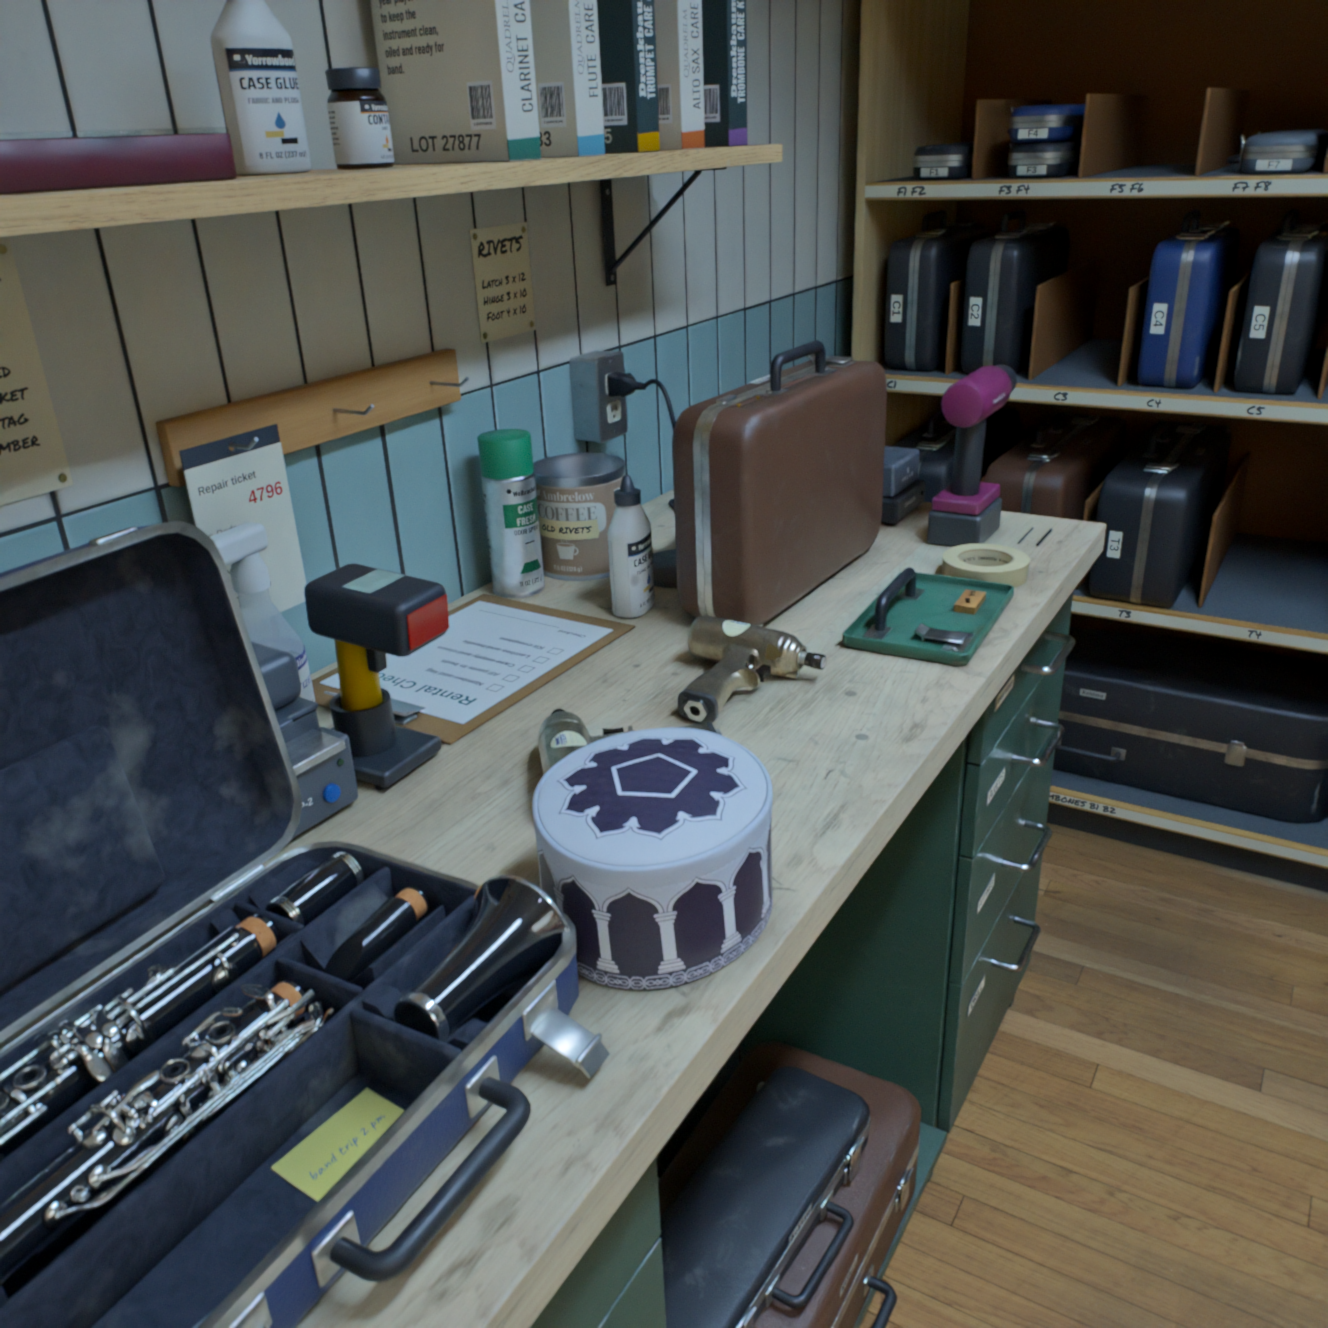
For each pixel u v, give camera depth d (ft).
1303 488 8.001
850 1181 4.362
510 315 4.727
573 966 2.412
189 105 3.343
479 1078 2.138
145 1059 2.149
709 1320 3.692
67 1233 1.987
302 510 3.986
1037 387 6.930
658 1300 2.677
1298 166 5.954
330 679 4.034
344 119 3.353
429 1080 2.189
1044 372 7.299
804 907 2.771
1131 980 6.620
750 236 6.350
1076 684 7.795
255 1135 2.075
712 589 4.200
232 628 2.627
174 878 2.622
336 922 2.526
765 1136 4.357
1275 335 6.303
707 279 6.040
